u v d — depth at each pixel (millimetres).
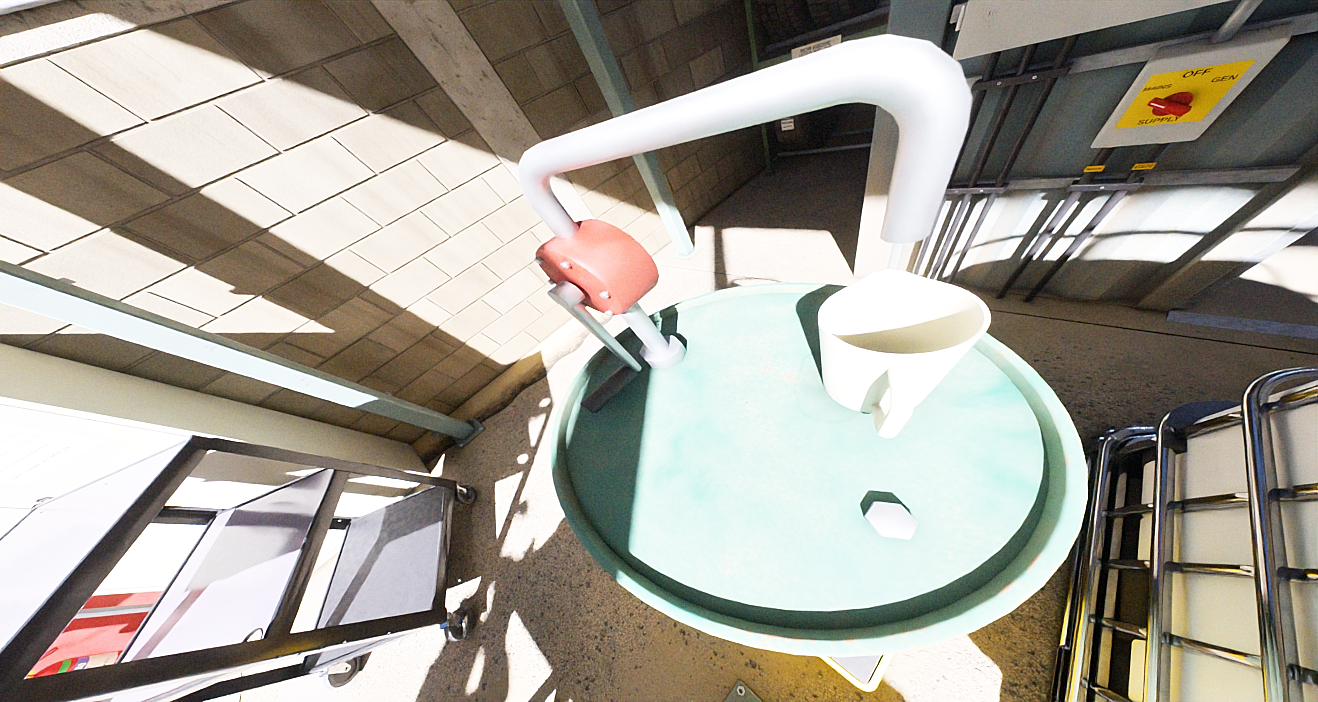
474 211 1783
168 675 669
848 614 271
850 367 298
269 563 983
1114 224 1114
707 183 2886
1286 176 829
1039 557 248
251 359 1218
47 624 605
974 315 266
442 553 1318
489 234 1884
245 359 1207
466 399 2248
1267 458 561
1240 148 840
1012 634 829
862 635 252
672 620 1070
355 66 1290
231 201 1234
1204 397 1021
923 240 1486
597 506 408
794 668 910
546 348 2380
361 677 1259
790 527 326
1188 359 1100
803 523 325
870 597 274
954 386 368
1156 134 818
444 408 2169
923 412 359
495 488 1668
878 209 1463
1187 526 661
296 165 1300
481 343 2142
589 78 1874
